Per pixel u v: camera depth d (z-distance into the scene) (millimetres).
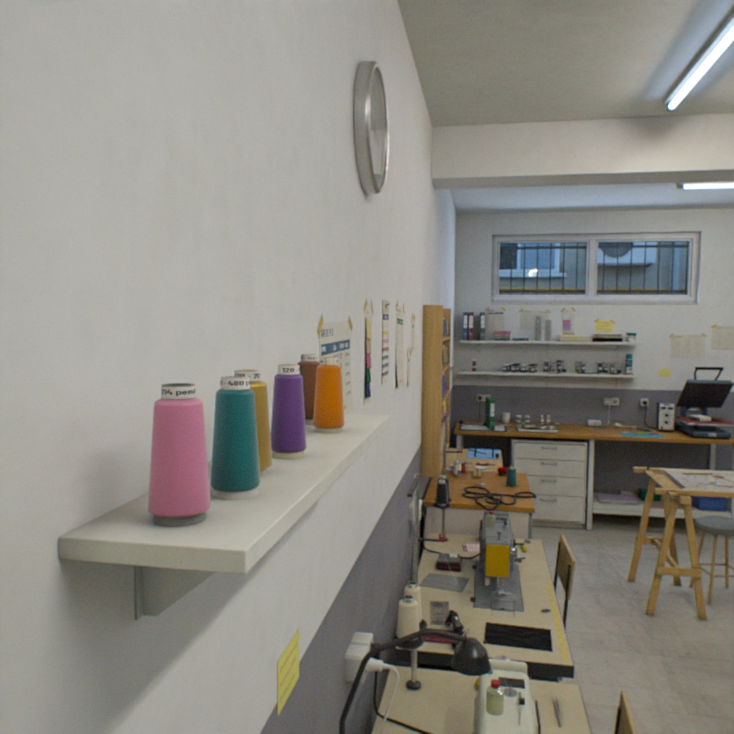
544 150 3496
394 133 2197
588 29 2399
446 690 1877
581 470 5752
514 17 2310
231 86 813
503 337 6270
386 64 2001
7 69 437
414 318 2911
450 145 3582
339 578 1489
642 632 3876
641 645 3718
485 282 6451
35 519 473
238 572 473
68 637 514
